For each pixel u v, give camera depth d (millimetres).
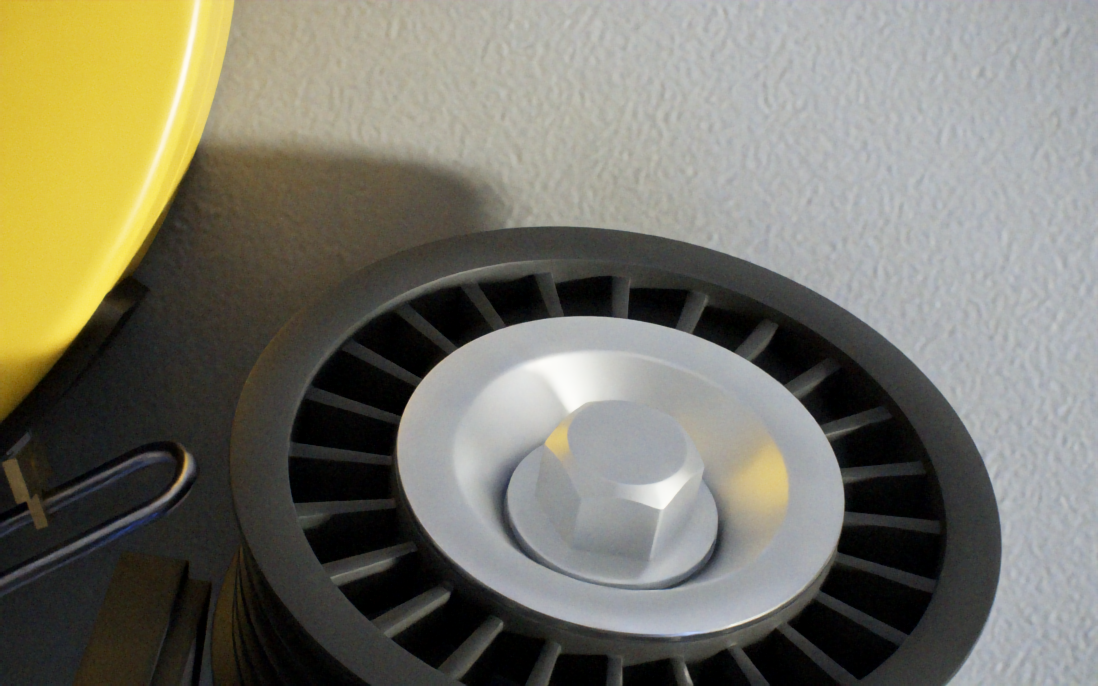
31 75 228
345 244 259
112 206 230
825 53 259
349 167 258
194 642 214
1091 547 265
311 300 234
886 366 238
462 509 217
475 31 257
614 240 245
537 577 213
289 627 216
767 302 242
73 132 229
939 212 261
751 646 215
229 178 258
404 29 257
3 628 261
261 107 257
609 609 211
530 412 230
